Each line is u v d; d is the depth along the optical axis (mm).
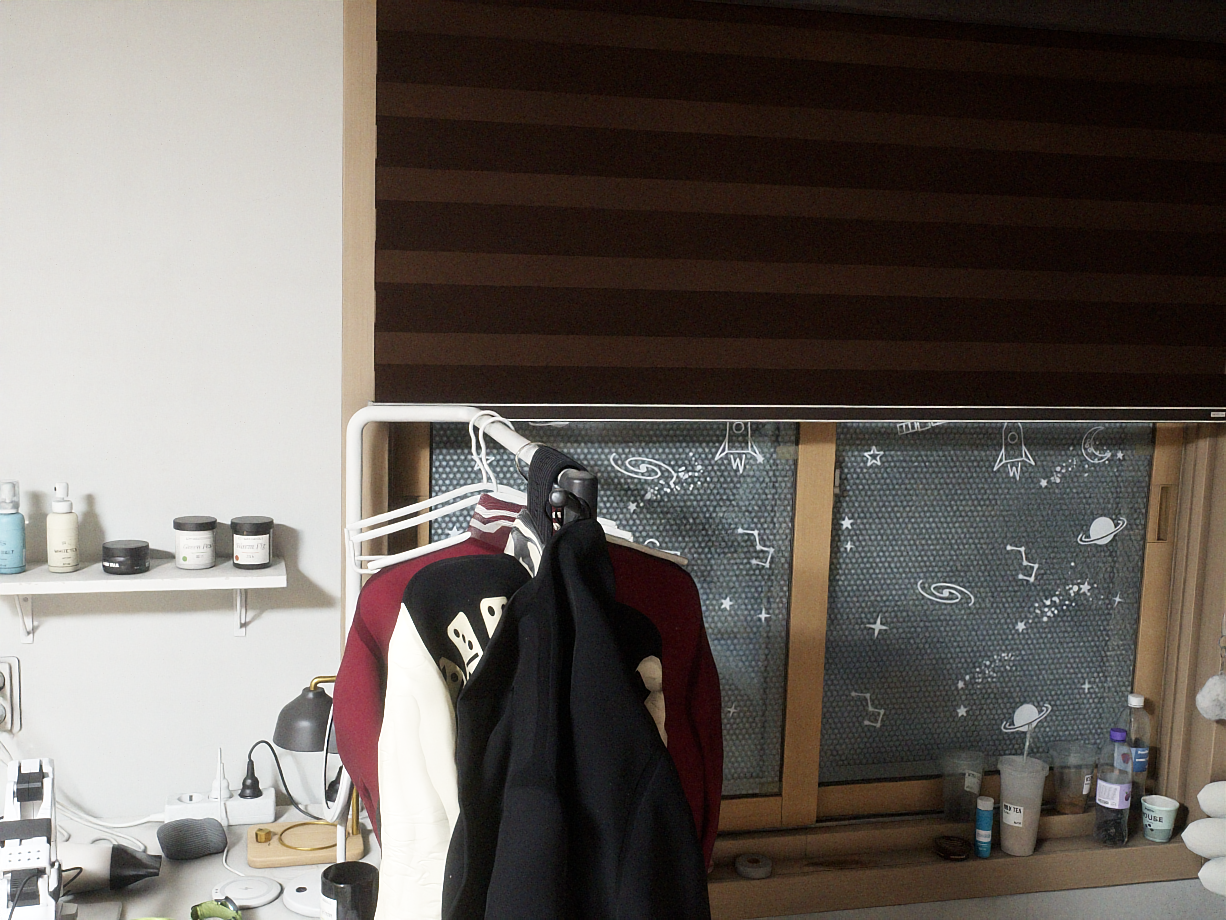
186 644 2265
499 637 1375
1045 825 2791
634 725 1410
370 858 2118
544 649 1365
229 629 2279
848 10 2320
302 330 2243
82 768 2252
